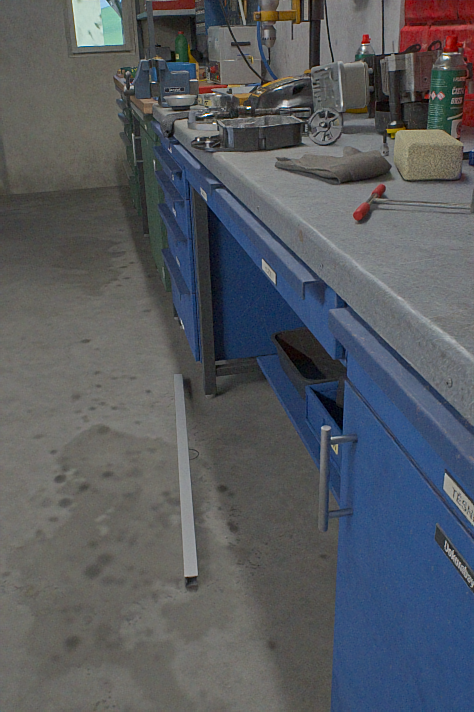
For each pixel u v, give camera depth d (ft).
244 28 9.799
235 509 5.793
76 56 17.149
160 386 7.863
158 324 9.541
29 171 17.849
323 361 7.251
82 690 4.222
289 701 4.105
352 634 2.997
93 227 14.522
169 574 5.113
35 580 5.098
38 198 17.386
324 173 3.647
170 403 7.494
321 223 2.860
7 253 12.987
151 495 6.009
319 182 3.620
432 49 6.001
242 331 7.430
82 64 17.053
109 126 17.811
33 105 17.205
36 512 5.843
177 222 7.553
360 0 7.288
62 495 6.050
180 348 8.790
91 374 8.202
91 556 5.318
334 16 8.065
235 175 4.028
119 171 18.346
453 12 5.608
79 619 4.741
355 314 2.402
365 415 2.512
